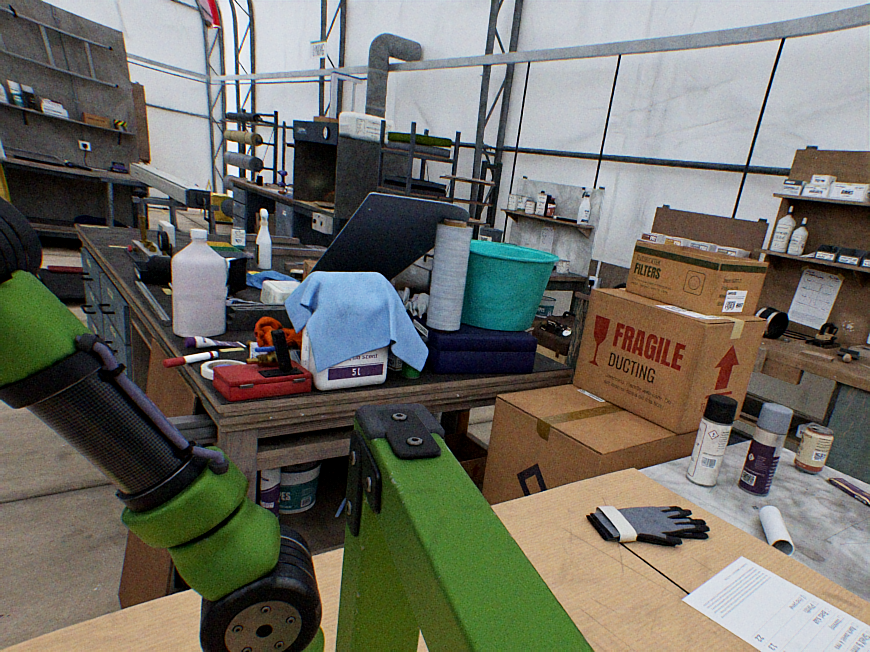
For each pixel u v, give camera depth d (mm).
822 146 3600
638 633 843
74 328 378
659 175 4480
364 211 1591
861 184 2988
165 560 1592
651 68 4464
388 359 1707
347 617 273
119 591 1997
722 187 4101
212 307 1722
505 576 164
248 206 8617
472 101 6140
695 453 1374
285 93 9964
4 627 1879
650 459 1568
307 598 468
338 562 890
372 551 252
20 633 1859
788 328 3446
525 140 5576
